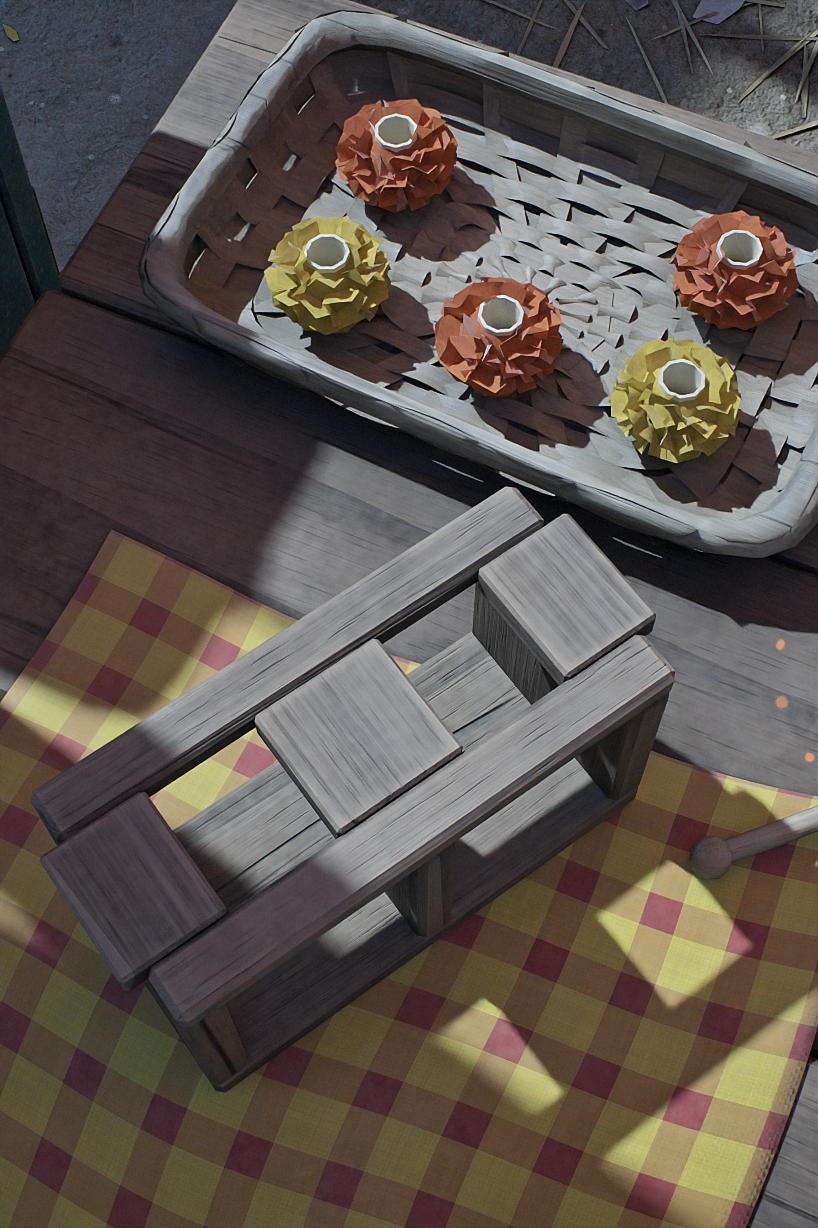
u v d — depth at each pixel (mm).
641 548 555
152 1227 463
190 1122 476
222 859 496
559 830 499
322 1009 477
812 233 599
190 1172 470
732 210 607
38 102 1627
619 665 434
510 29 1664
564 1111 476
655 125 593
